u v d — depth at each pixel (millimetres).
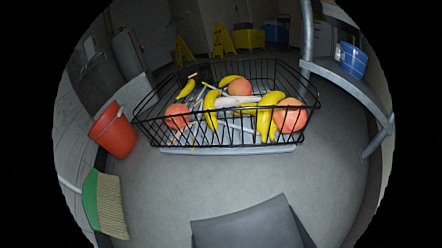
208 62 401
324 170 214
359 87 114
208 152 295
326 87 493
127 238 123
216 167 306
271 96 230
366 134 190
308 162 249
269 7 1097
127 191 277
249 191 244
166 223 205
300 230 129
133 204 241
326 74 204
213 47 1324
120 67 1066
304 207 175
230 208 224
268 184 245
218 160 320
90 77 318
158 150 391
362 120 244
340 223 83
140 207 235
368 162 123
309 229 128
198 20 1019
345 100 376
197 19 1012
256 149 274
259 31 1100
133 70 1207
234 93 333
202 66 377
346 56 157
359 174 133
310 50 207
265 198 223
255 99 308
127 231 158
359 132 221
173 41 1937
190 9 887
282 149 256
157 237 169
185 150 314
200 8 793
